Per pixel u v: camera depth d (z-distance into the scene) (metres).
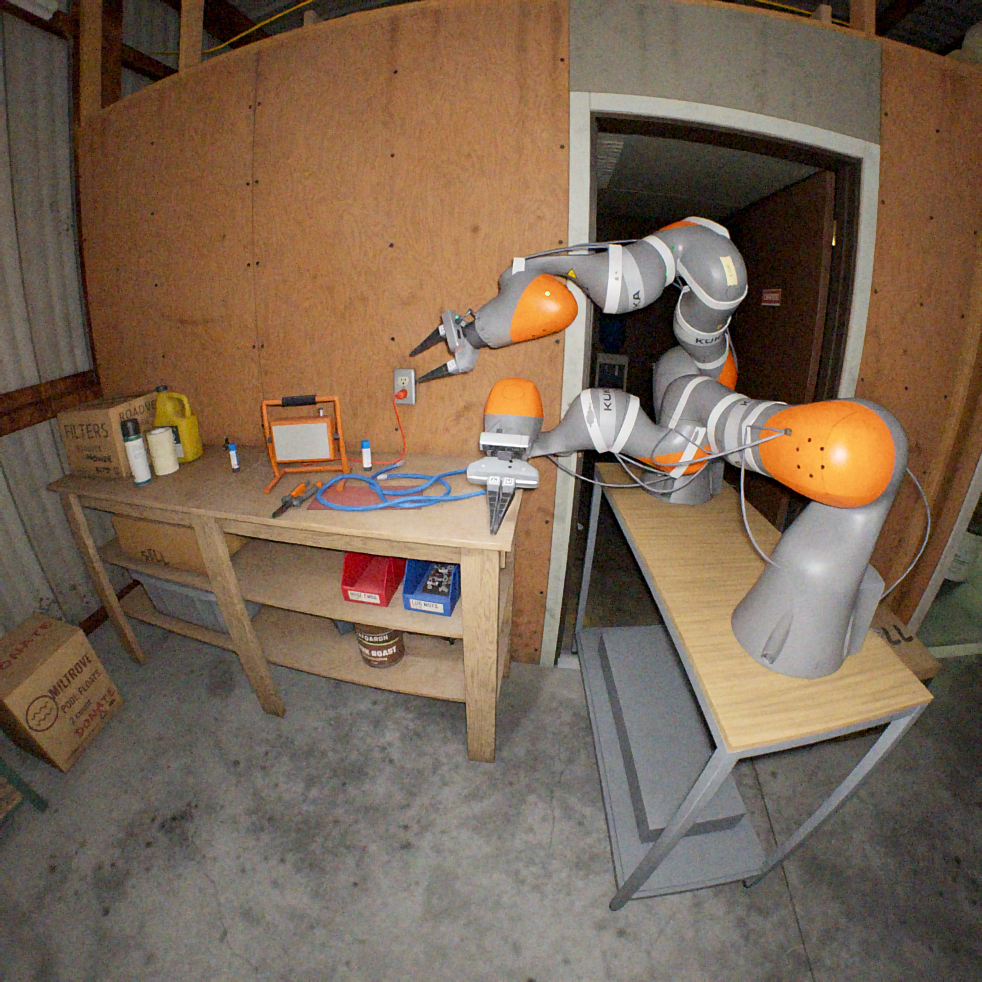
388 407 1.429
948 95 0.702
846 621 0.568
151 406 1.344
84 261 1.464
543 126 1.018
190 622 1.454
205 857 0.876
